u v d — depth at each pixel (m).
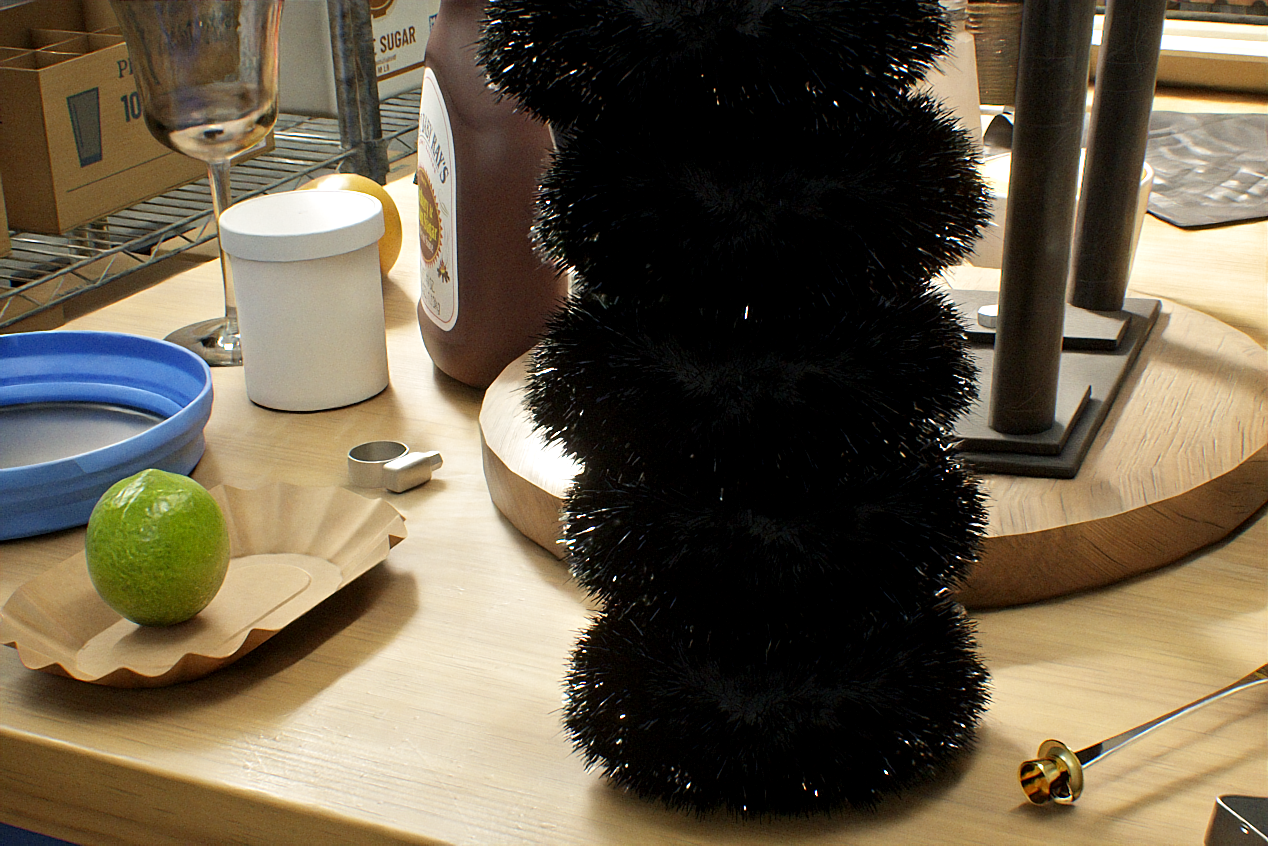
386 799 0.883
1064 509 0.991
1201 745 0.885
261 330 1.224
